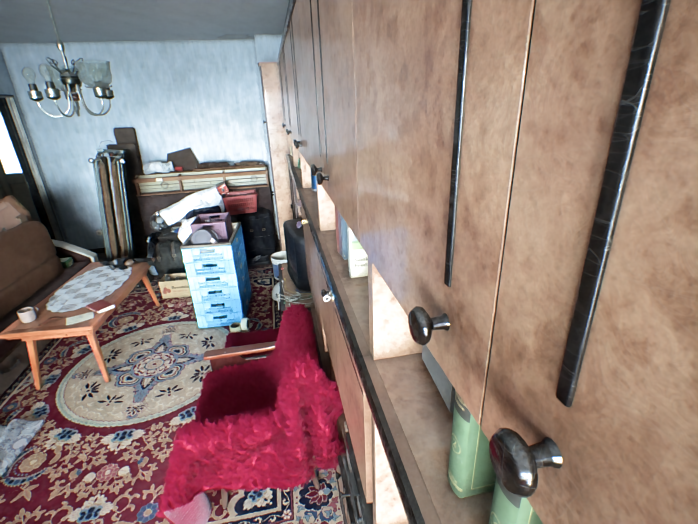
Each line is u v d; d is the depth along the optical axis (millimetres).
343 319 964
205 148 5082
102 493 1967
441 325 345
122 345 3199
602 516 186
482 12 240
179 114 4870
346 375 1127
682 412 141
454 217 308
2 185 5606
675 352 142
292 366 1613
